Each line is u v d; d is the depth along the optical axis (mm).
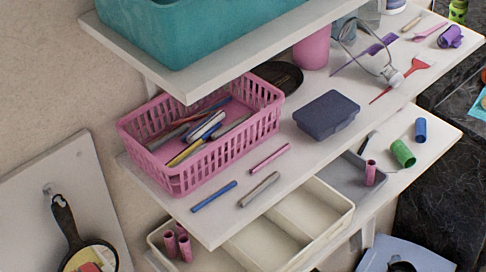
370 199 1281
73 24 844
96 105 951
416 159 1331
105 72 931
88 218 1041
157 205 1186
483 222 1818
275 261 1175
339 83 1131
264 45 743
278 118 1016
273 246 1202
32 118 873
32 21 793
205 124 1033
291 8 798
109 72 936
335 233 1200
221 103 1089
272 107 977
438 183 1899
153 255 1203
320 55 1143
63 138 935
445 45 1201
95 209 1043
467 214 1860
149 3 649
